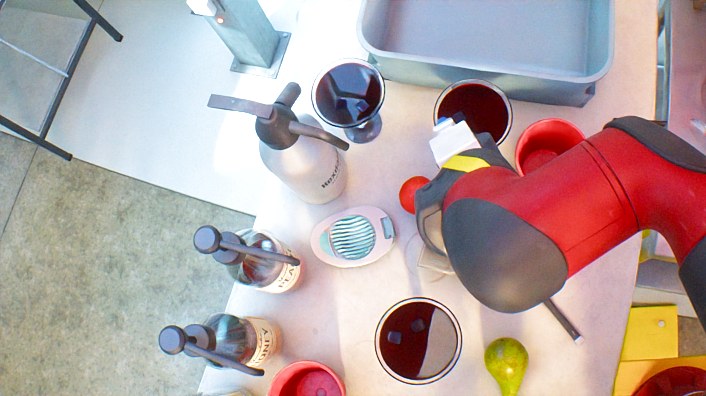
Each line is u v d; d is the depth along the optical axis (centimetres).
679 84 77.5
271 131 66.6
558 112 82.5
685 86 77.0
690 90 76.4
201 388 80.3
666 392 70.1
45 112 192.1
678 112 75.8
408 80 90.1
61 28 207.6
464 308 74.6
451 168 50.9
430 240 50.2
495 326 72.1
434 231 49.9
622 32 84.3
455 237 41.6
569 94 76.9
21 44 211.1
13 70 206.4
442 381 71.0
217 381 80.1
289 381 73.3
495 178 44.5
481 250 38.0
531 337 69.8
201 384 80.7
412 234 81.7
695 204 31.0
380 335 64.9
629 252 70.1
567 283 71.4
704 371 70.4
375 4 89.9
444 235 44.5
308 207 88.5
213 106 68.2
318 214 87.5
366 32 86.8
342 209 86.7
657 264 112.9
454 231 42.1
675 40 80.5
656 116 127.7
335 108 80.3
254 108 65.7
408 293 78.1
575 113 81.5
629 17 84.9
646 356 120.3
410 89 92.0
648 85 79.2
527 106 84.5
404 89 92.3
